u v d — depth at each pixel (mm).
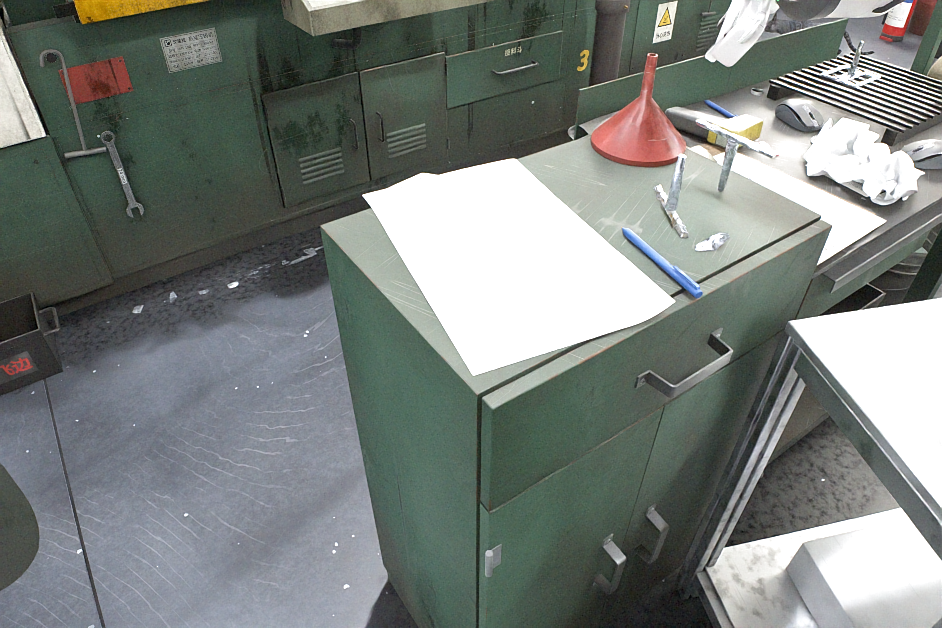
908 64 3865
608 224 787
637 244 745
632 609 1319
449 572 896
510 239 760
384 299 688
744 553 1252
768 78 1433
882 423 720
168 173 1983
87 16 1545
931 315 864
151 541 1438
